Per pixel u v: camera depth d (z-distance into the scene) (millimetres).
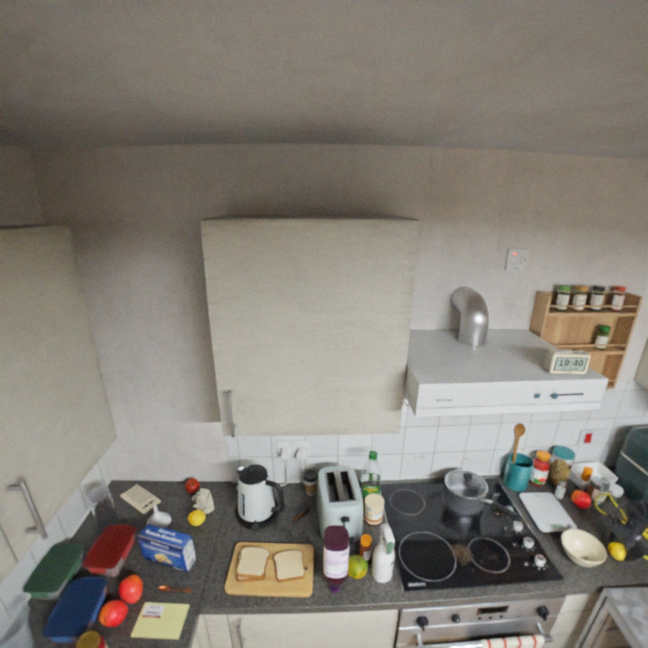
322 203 1259
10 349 729
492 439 1633
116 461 1609
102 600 1060
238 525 1425
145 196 1225
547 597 1160
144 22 371
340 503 1307
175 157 1186
